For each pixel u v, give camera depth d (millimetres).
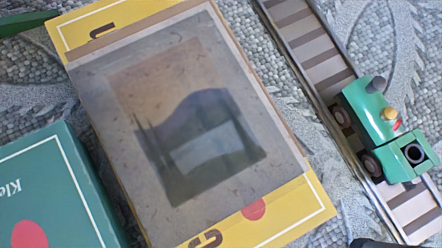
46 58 484
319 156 477
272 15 522
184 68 433
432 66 524
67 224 349
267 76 501
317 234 451
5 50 483
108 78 423
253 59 506
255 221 401
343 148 478
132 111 415
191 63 435
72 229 348
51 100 470
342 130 484
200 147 410
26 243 342
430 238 460
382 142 431
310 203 411
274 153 414
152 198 391
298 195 412
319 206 411
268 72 503
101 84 420
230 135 416
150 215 387
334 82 501
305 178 418
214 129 416
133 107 416
